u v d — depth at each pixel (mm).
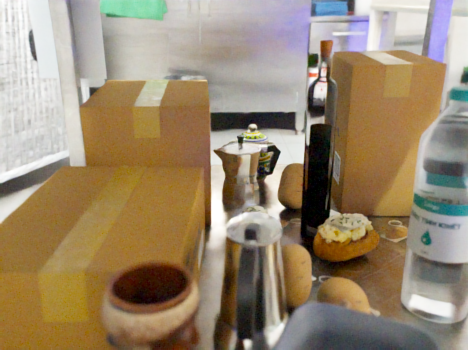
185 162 971
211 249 923
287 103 2513
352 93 977
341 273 846
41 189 782
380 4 2037
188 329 441
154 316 414
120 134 945
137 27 2376
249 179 1091
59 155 1947
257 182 1239
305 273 713
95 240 619
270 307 602
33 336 576
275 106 2516
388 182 1037
